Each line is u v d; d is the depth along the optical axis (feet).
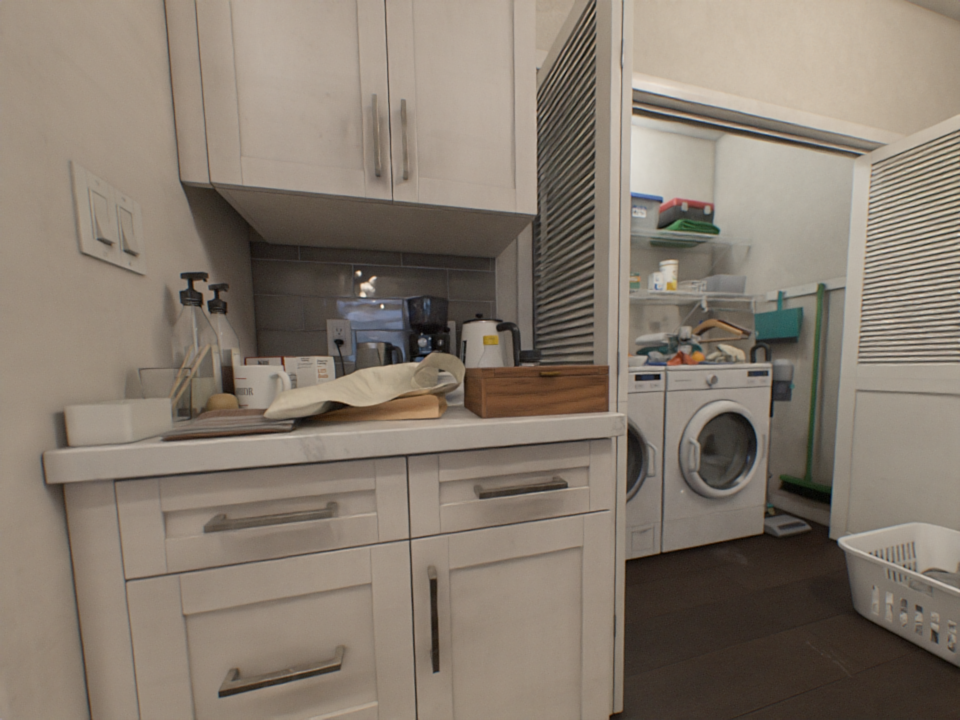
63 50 1.368
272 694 1.545
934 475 4.755
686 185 8.129
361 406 1.676
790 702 3.112
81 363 1.391
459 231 2.994
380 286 3.468
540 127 3.666
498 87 2.574
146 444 1.310
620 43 2.547
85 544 1.316
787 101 4.661
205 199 2.407
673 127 7.735
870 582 3.988
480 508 1.716
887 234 5.067
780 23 4.535
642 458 5.083
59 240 1.319
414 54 2.407
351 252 3.375
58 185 1.324
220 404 1.844
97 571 1.332
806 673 3.396
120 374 1.589
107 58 1.588
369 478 1.566
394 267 3.489
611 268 2.665
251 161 2.189
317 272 3.311
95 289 1.472
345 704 1.633
